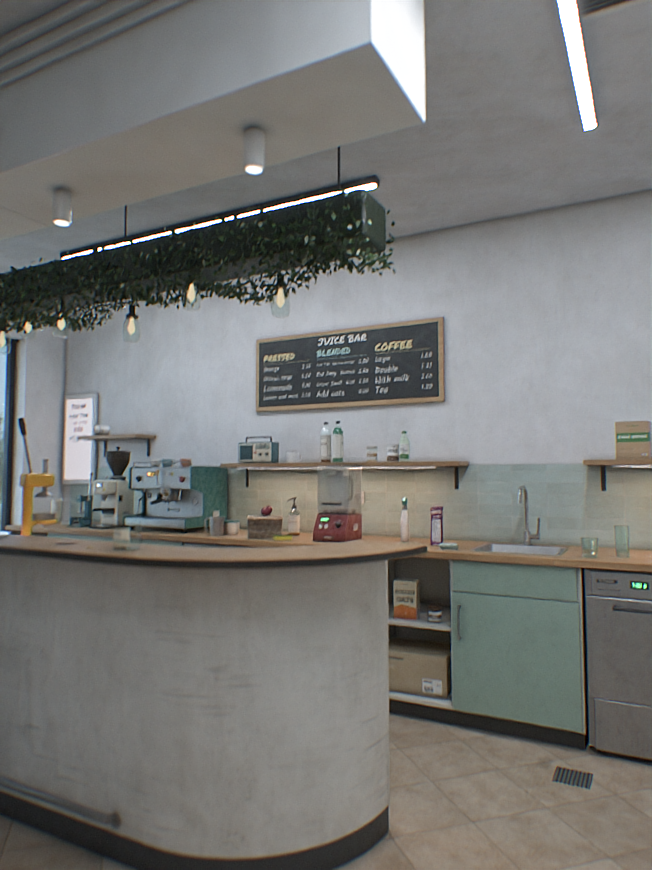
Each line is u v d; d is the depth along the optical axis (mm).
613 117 2734
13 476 5237
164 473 4401
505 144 2958
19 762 2355
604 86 2516
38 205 2560
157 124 1967
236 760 1989
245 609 2021
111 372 5322
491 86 2515
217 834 1975
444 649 3465
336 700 2101
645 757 2786
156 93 1941
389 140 2922
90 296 3360
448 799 2497
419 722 3270
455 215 3771
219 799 1982
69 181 2350
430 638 3852
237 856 1969
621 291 3476
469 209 3685
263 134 1991
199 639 2024
